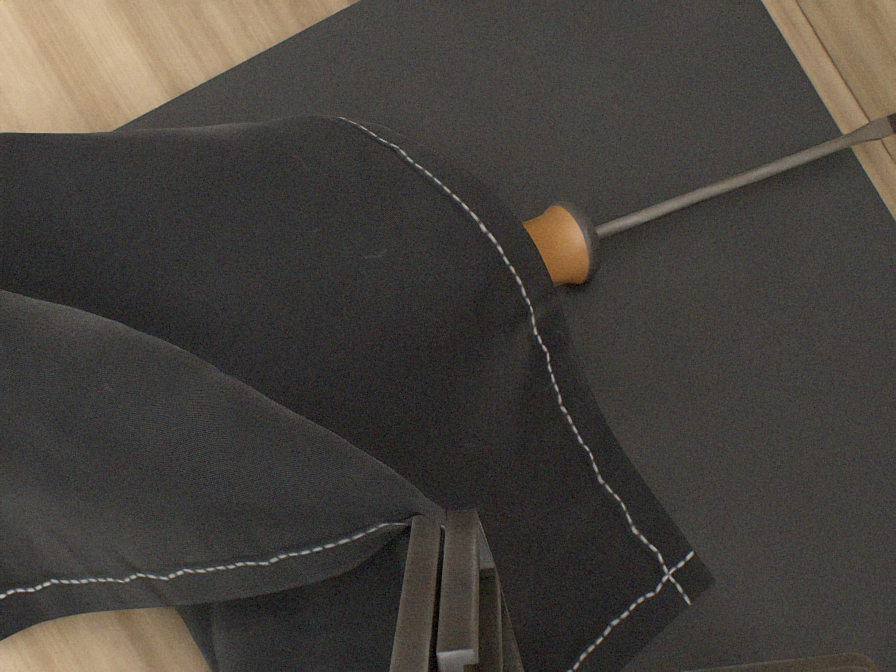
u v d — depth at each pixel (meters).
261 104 0.429
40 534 0.362
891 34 0.466
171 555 0.340
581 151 0.453
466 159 0.443
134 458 0.329
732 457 0.449
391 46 0.443
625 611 0.430
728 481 0.447
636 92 0.462
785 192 0.469
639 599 0.432
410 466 0.402
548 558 0.424
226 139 0.402
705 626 0.437
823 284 0.467
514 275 0.409
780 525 0.449
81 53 0.422
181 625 0.401
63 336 0.342
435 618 0.249
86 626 0.394
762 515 0.448
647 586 0.433
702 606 0.438
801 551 0.449
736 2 0.477
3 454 0.347
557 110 0.454
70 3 0.423
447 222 0.404
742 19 0.477
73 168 0.391
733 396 0.452
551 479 0.427
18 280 0.396
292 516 0.314
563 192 0.449
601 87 0.459
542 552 0.423
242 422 0.321
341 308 0.389
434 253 0.400
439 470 0.407
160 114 0.421
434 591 0.254
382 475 0.305
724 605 0.439
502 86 0.450
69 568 0.366
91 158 0.391
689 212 0.459
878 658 0.449
